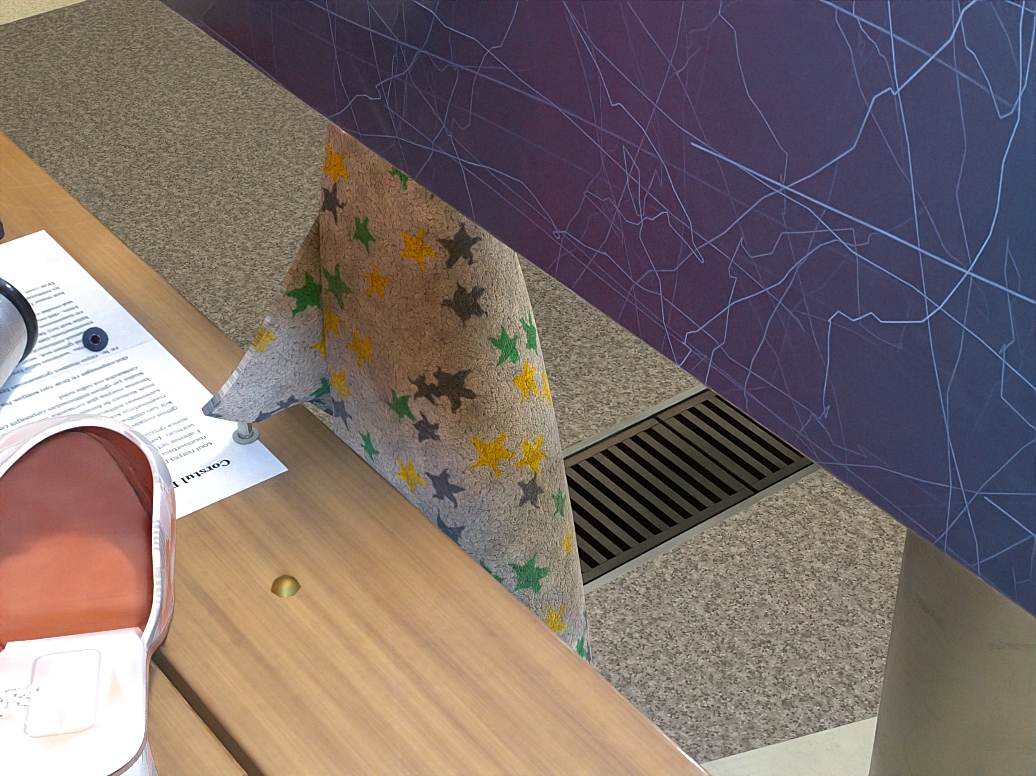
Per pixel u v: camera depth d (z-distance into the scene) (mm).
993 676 928
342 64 214
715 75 159
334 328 741
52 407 795
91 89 2313
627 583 1568
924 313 149
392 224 686
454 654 672
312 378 764
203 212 2069
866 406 159
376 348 723
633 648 1505
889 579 1569
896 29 140
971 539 154
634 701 1457
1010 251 139
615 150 176
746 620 1530
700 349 176
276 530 729
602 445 1722
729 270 168
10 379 812
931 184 143
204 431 780
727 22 155
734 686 1470
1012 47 131
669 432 1737
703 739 1424
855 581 1568
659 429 1741
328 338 749
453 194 204
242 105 2275
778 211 159
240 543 723
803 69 150
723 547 1604
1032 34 129
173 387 806
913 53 139
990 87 134
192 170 2146
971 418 149
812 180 154
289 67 225
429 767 629
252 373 739
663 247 175
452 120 198
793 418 168
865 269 153
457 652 673
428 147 205
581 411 1764
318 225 722
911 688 971
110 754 545
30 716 565
